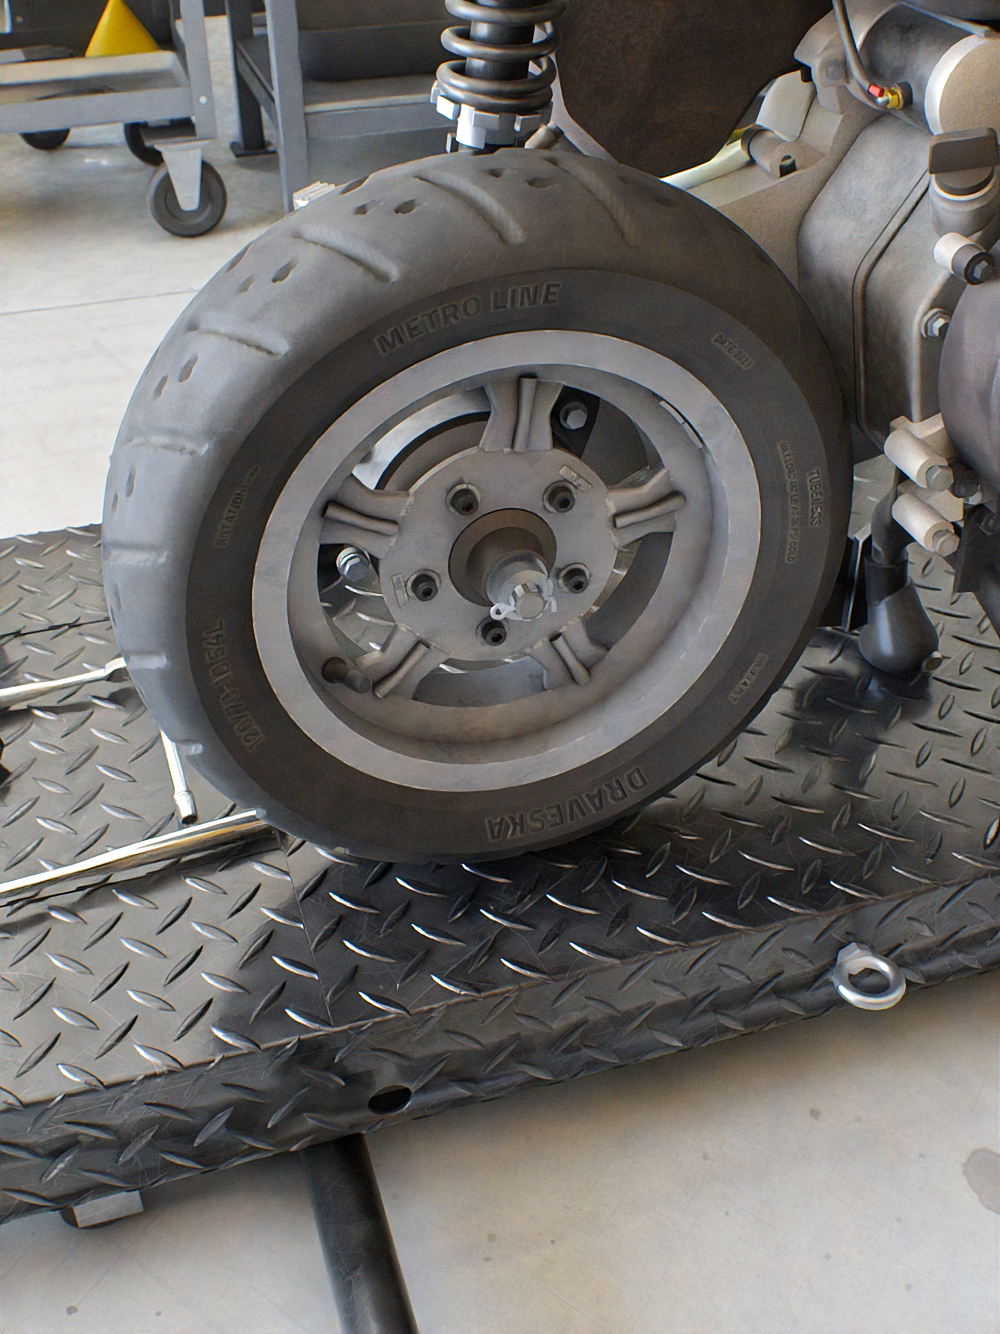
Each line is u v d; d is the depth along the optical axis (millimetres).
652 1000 884
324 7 2571
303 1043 817
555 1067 893
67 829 954
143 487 709
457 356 710
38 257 2324
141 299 2177
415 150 2748
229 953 867
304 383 680
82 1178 826
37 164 2712
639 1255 913
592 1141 982
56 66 2407
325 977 851
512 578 773
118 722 1047
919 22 765
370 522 772
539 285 688
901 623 1055
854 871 916
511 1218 935
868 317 808
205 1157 846
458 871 920
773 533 821
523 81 738
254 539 730
